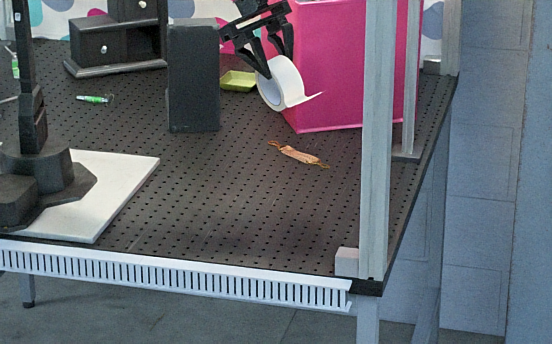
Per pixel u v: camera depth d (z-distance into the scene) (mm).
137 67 3004
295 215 2298
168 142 2613
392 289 3425
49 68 3031
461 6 2896
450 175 3249
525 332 2802
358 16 2583
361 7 2577
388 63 1919
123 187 2382
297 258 2147
